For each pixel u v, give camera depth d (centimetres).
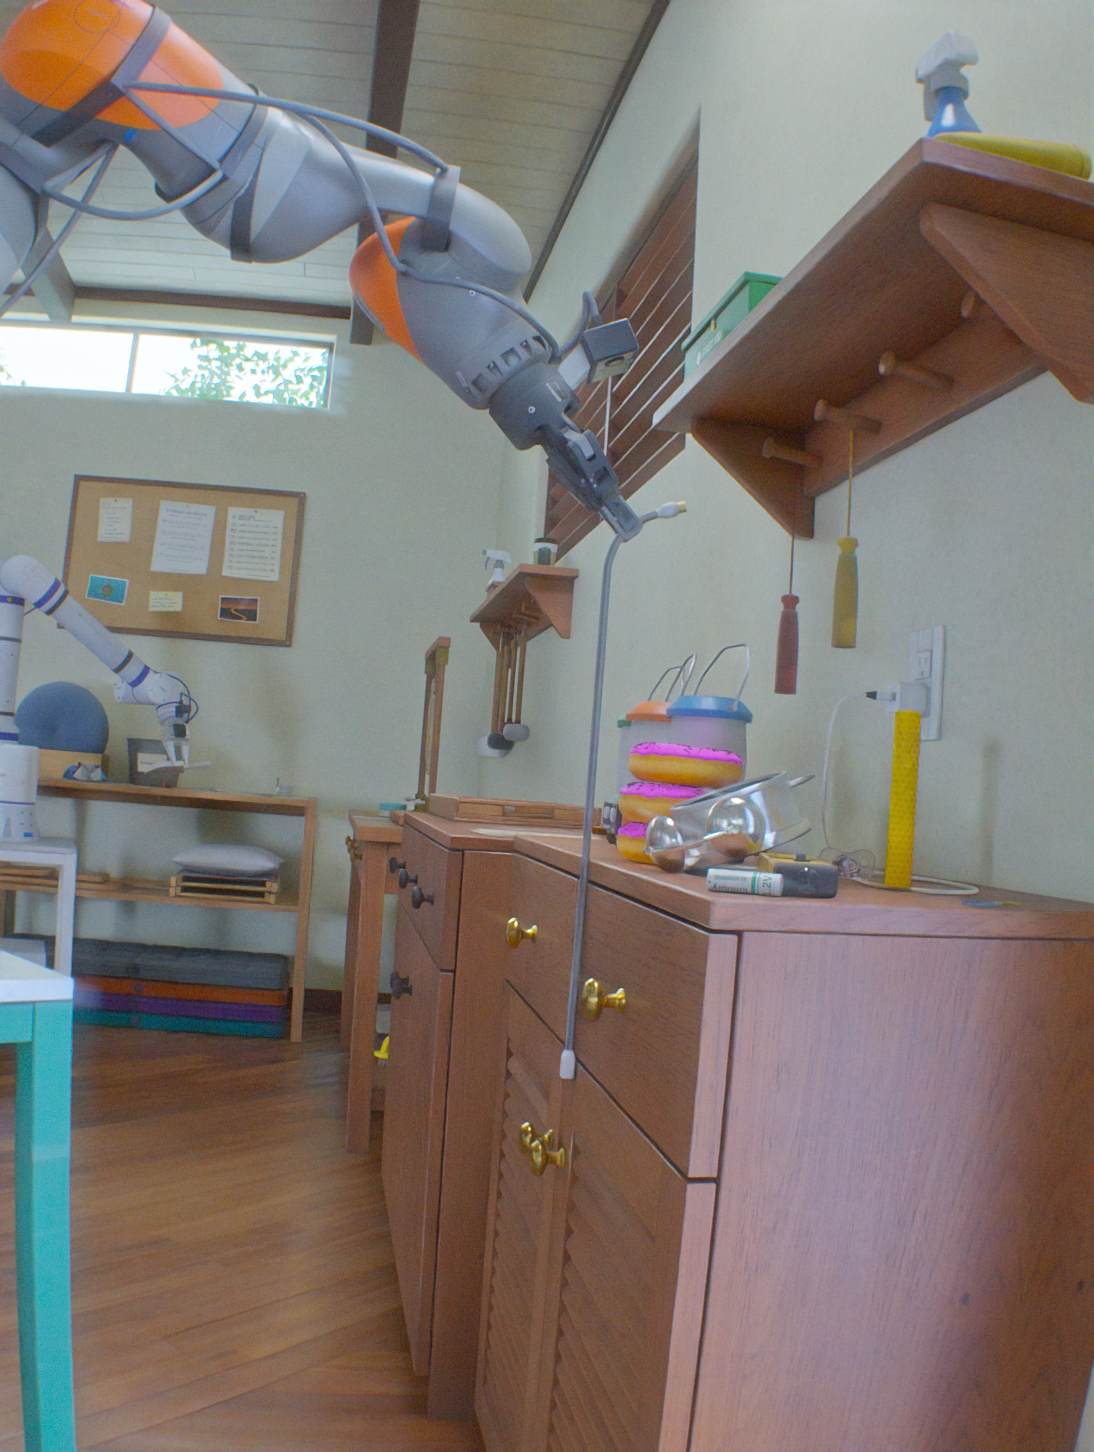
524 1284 131.8
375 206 103.5
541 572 314.7
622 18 275.0
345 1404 168.0
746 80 198.4
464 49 293.7
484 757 475.1
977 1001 81.7
